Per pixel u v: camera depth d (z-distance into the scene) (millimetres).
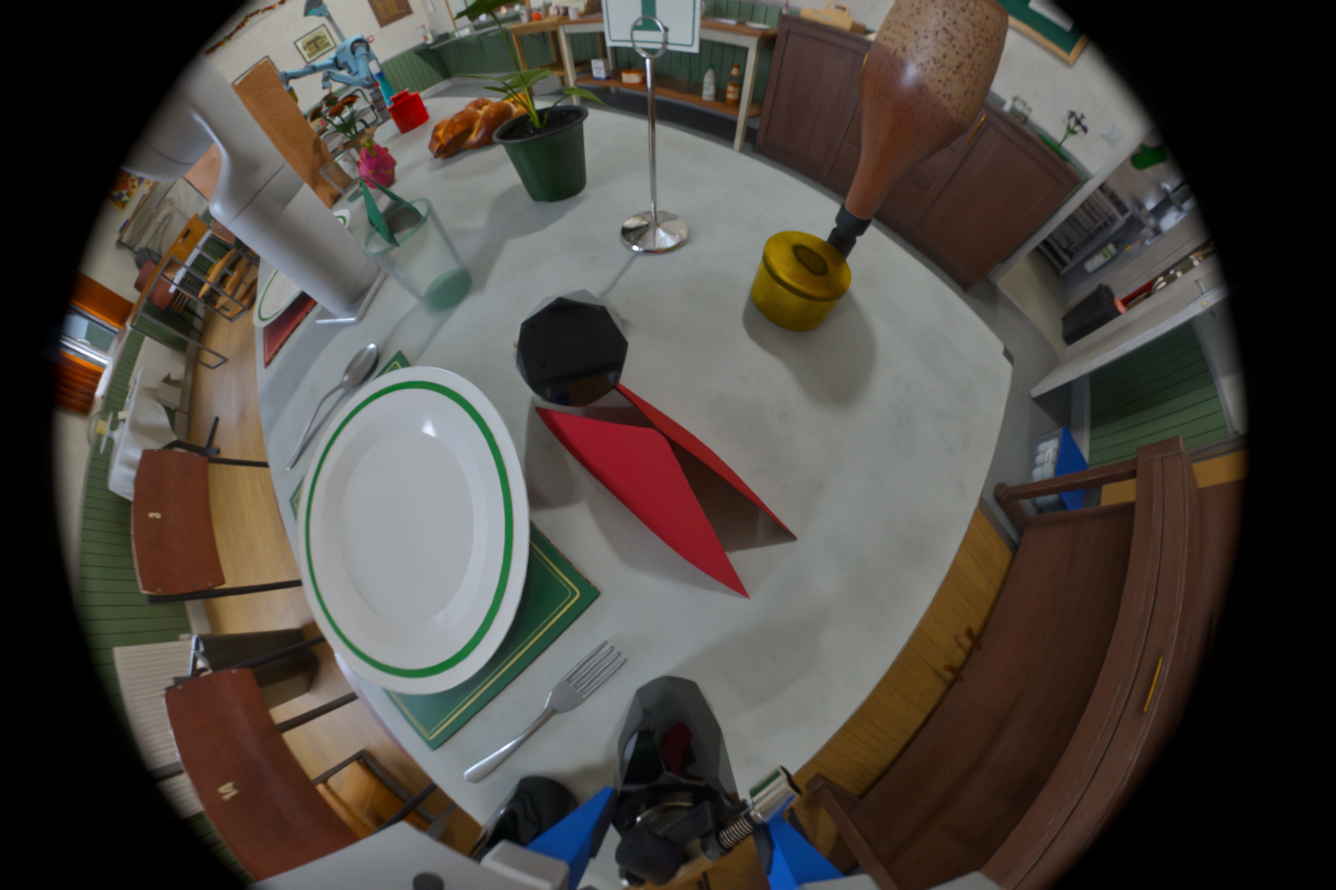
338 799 412
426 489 204
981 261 962
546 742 164
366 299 269
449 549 192
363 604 179
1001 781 267
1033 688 383
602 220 285
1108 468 390
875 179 165
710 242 271
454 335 253
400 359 244
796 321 226
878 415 220
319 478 196
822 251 203
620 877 53
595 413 227
